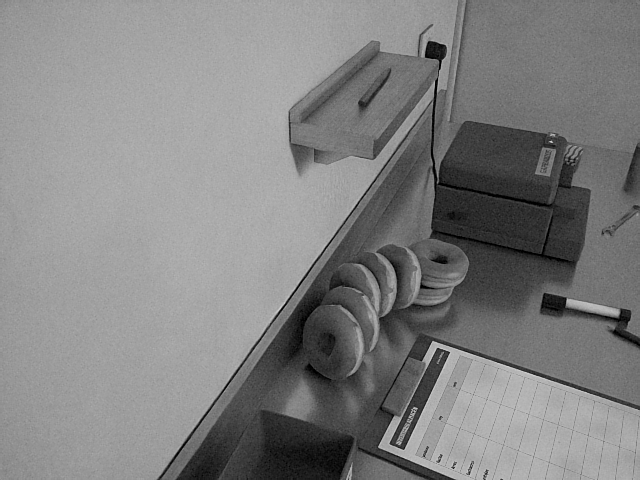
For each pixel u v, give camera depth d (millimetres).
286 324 850
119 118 463
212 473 730
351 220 1054
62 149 416
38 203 407
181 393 653
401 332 947
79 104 421
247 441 707
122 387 548
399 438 781
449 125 1573
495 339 937
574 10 1487
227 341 731
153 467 634
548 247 1092
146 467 620
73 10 398
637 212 1241
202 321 660
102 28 425
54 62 393
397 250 951
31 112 385
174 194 555
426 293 975
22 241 402
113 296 506
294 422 719
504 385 855
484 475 739
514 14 1547
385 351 913
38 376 445
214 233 640
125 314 527
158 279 562
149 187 517
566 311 992
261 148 697
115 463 566
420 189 1305
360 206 1092
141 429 595
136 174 497
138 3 453
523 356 908
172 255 575
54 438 477
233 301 721
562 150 1129
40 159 400
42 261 423
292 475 738
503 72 1630
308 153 833
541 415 814
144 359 571
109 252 488
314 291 932
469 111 1721
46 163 406
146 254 536
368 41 959
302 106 748
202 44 542
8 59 361
